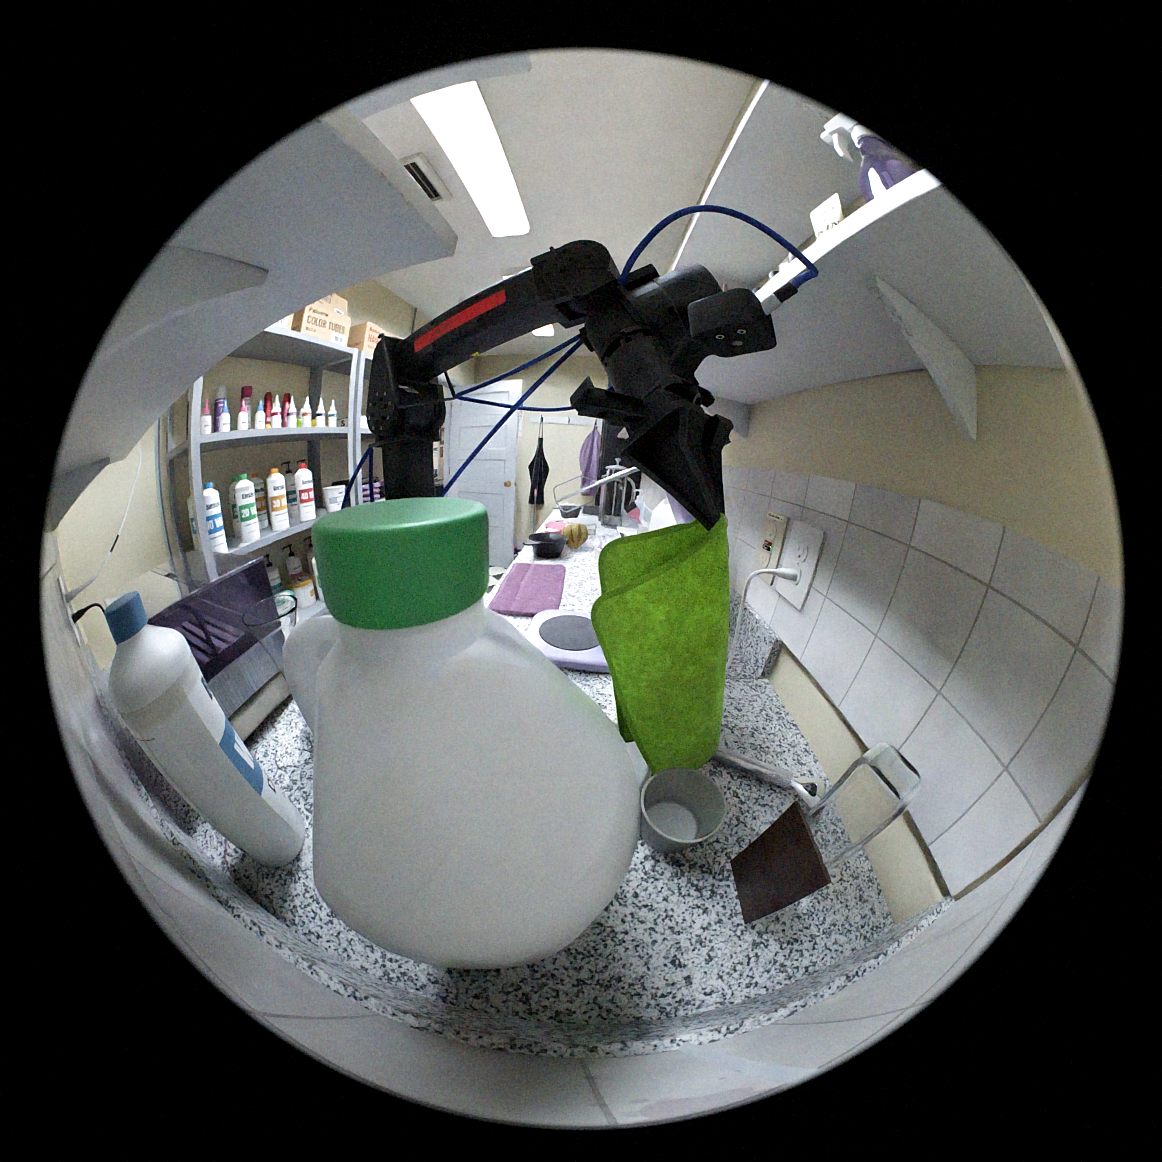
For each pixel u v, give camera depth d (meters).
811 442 0.383
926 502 0.181
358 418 1.210
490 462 3.029
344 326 0.881
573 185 0.579
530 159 0.400
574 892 0.060
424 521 0.054
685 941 0.136
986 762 0.076
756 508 0.561
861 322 0.139
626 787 0.096
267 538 0.814
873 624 0.258
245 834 0.096
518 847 0.058
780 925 0.129
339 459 1.490
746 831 0.233
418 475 0.322
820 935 0.104
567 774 0.076
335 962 0.060
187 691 0.084
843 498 0.315
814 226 0.112
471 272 1.308
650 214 0.744
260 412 0.650
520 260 1.224
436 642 0.064
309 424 0.932
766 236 0.257
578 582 0.819
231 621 0.288
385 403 0.261
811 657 0.367
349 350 0.967
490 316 0.209
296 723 0.282
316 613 1.144
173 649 0.079
